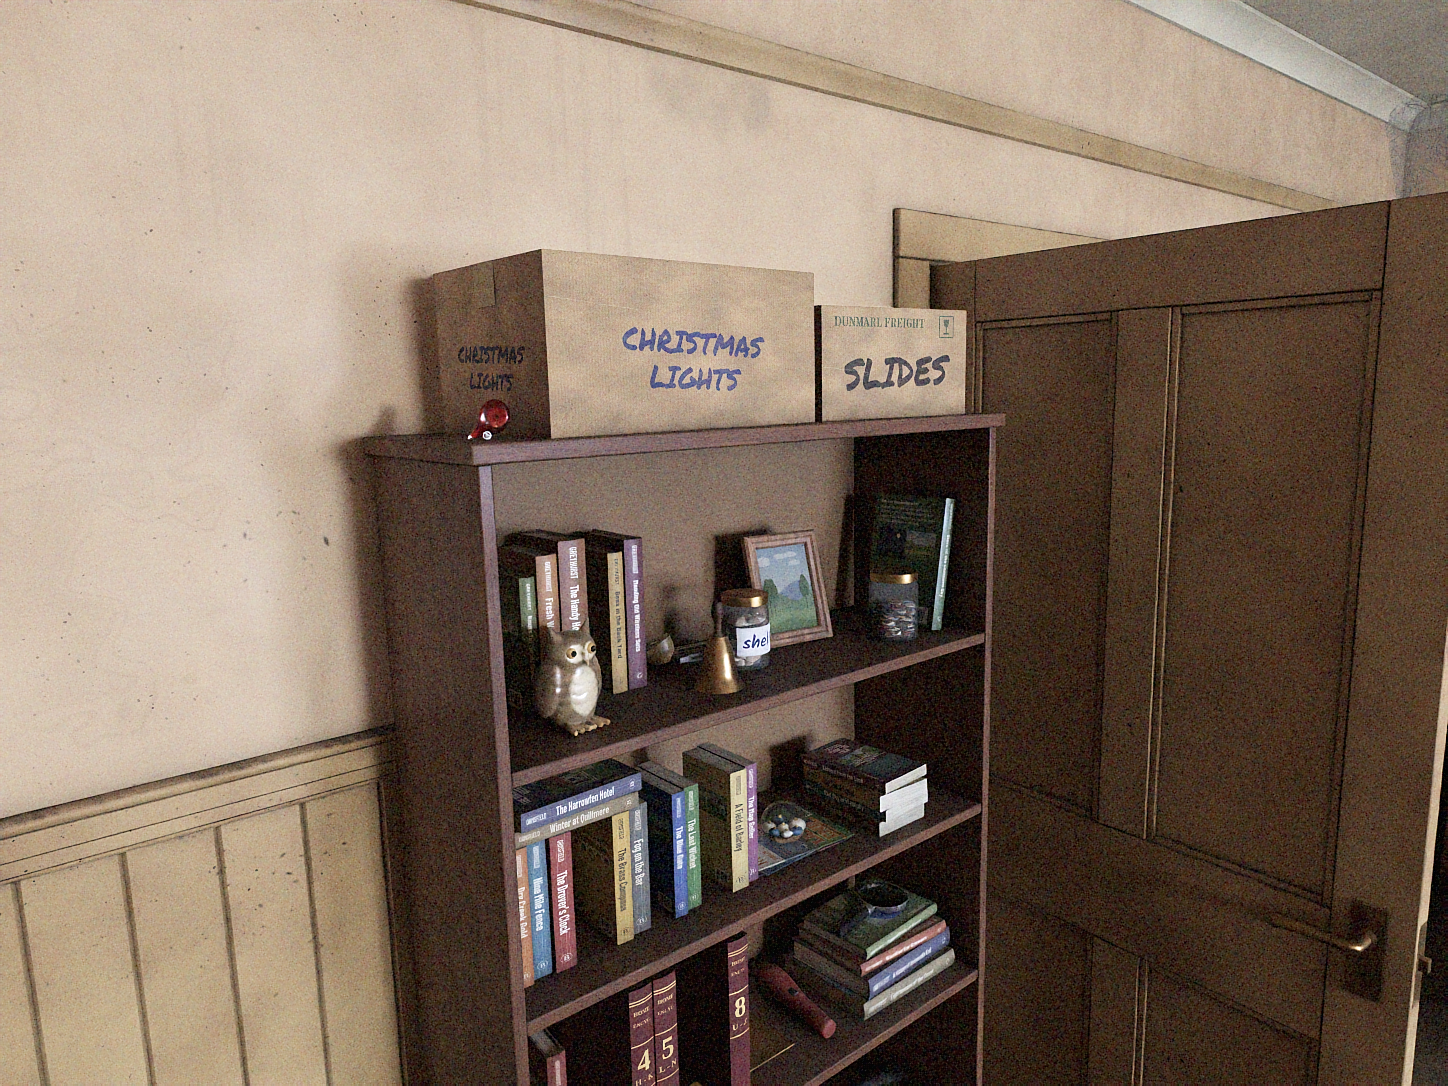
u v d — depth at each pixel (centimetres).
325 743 121.9
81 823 105.3
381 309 121.9
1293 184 294.0
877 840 151.0
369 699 126.3
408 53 120.6
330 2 114.2
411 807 124.7
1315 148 301.6
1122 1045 174.0
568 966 119.4
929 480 163.8
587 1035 132.6
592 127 138.3
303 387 116.9
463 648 105.8
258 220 111.8
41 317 99.7
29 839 102.4
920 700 171.2
